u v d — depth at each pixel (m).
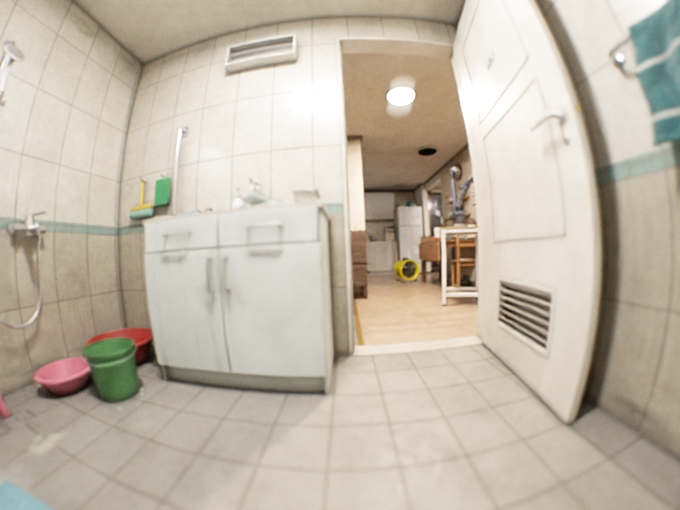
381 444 0.629
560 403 0.554
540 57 0.504
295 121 1.299
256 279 0.898
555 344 0.638
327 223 1.263
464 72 1.171
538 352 0.738
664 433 0.247
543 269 0.734
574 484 0.297
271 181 1.320
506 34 0.634
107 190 1.231
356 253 3.018
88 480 0.312
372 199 6.284
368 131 3.168
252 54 1.250
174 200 1.270
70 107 0.787
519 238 0.898
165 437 0.585
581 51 0.440
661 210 0.326
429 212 5.968
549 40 0.437
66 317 0.896
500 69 0.780
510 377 0.887
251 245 0.916
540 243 0.747
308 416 0.790
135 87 1.292
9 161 0.503
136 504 0.310
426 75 1.904
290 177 1.316
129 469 0.408
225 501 0.399
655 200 0.341
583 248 0.515
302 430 0.710
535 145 0.692
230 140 1.314
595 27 0.344
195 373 0.980
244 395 0.916
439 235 3.899
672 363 0.277
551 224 0.670
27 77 0.468
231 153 1.318
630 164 0.405
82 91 0.835
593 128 0.517
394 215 6.414
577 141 0.471
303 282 0.894
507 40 0.645
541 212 0.724
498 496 0.359
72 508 0.221
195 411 0.762
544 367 0.685
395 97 2.241
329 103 1.287
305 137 1.302
